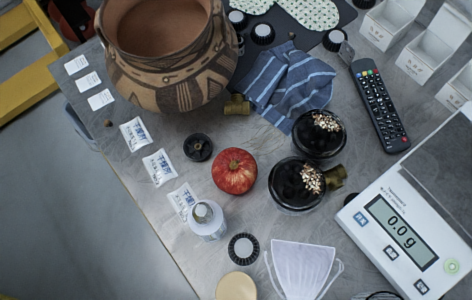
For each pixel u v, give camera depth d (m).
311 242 0.549
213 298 0.523
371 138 0.612
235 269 0.537
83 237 1.306
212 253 0.547
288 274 0.525
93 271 1.259
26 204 1.359
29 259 1.279
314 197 0.520
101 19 0.499
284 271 0.529
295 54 0.638
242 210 0.571
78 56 0.697
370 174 0.588
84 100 0.658
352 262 0.536
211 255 0.546
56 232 1.315
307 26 0.697
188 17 0.650
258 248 0.538
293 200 0.519
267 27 0.687
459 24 0.581
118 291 1.232
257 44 0.689
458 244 0.481
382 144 0.598
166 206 0.577
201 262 0.543
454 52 0.616
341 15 0.713
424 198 0.505
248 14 0.721
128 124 0.629
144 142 0.615
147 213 0.574
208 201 0.496
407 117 0.625
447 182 0.499
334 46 0.670
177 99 0.535
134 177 0.598
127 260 1.271
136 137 0.617
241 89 0.647
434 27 0.622
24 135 1.473
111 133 0.631
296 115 0.628
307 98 0.638
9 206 1.358
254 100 0.630
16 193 1.377
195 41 0.479
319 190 0.523
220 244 0.552
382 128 0.601
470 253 0.476
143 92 0.532
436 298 0.472
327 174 0.565
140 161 0.609
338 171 0.565
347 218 0.523
